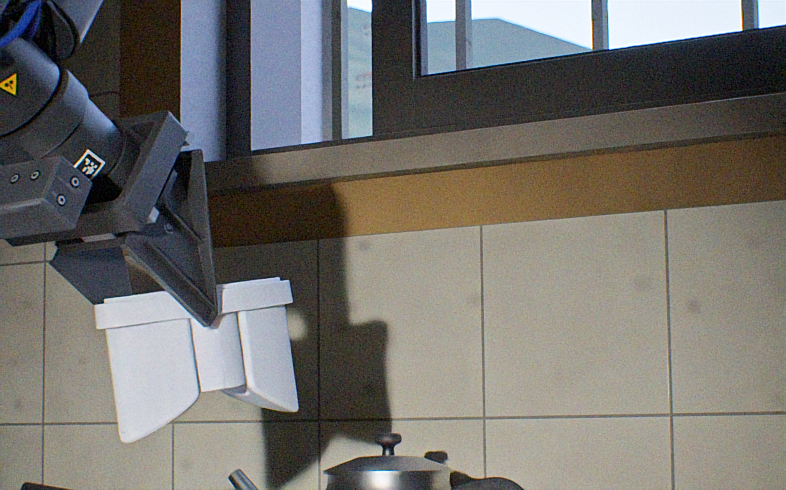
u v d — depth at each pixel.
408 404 1.311
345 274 1.354
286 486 1.367
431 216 1.324
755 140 1.184
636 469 1.202
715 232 1.185
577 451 1.228
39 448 1.519
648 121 1.203
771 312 1.158
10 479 1.535
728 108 1.170
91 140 0.911
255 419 1.390
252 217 1.421
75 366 1.504
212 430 1.413
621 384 1.214
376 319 1.334
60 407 1.509
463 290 1.293
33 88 0.881
